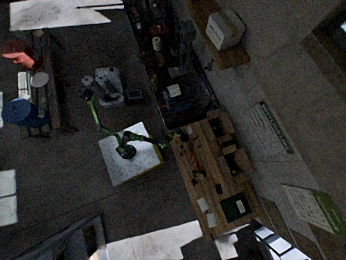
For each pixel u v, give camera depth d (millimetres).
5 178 2132
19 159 2221
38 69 2242
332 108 619
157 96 1727
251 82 1046
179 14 1975
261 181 1356
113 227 2020
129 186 2189
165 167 2300
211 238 1370
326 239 859
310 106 706
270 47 808
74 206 2071
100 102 2378
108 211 2075
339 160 661
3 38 2881
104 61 2844
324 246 890
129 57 2905
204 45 1564
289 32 685
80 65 2787
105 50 2925
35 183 2133
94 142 2359
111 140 1571
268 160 1152
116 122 2481
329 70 582
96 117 1167
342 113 591
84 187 2152
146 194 2168
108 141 1566
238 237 2064
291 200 1036
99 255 1822
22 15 3085
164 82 1791
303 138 796
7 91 2546
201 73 1800
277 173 1099
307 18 599
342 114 592
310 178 834
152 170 2276
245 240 2057
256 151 1273
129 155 1438
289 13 659
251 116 1164
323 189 779
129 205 2112
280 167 1045
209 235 1376
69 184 2153
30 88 2139
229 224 1413
